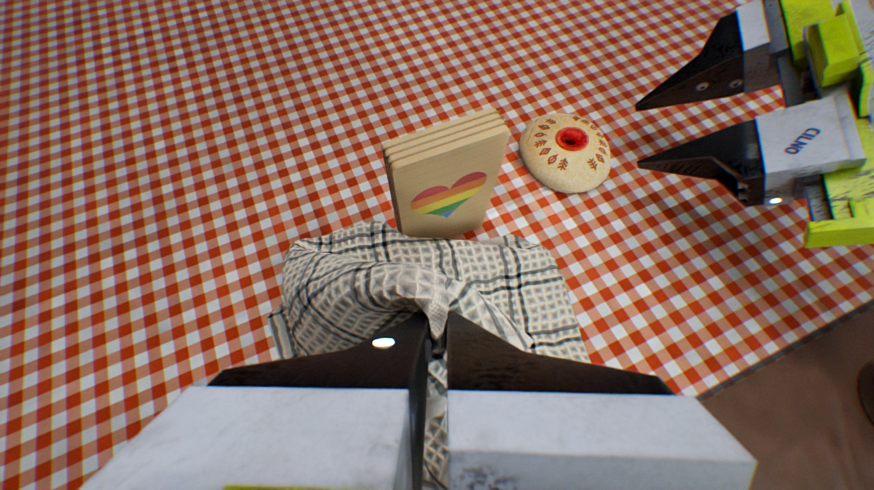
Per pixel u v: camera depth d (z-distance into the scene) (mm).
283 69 322
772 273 235
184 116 300
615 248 244
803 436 196
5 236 254
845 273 234
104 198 267
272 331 215
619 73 314
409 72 318
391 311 126
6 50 337
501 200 261
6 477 193
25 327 227
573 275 236
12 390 211
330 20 350
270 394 55
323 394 55
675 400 51
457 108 299
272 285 236
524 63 321
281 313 221
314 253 180
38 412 206
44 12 360
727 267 237
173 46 337
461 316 108
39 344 222
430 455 168
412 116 296
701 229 249
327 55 329
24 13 359
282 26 347
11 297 235
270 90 311
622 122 290
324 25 347
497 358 70
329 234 228
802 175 176
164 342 222
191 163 279
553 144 257
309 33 342
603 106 298
